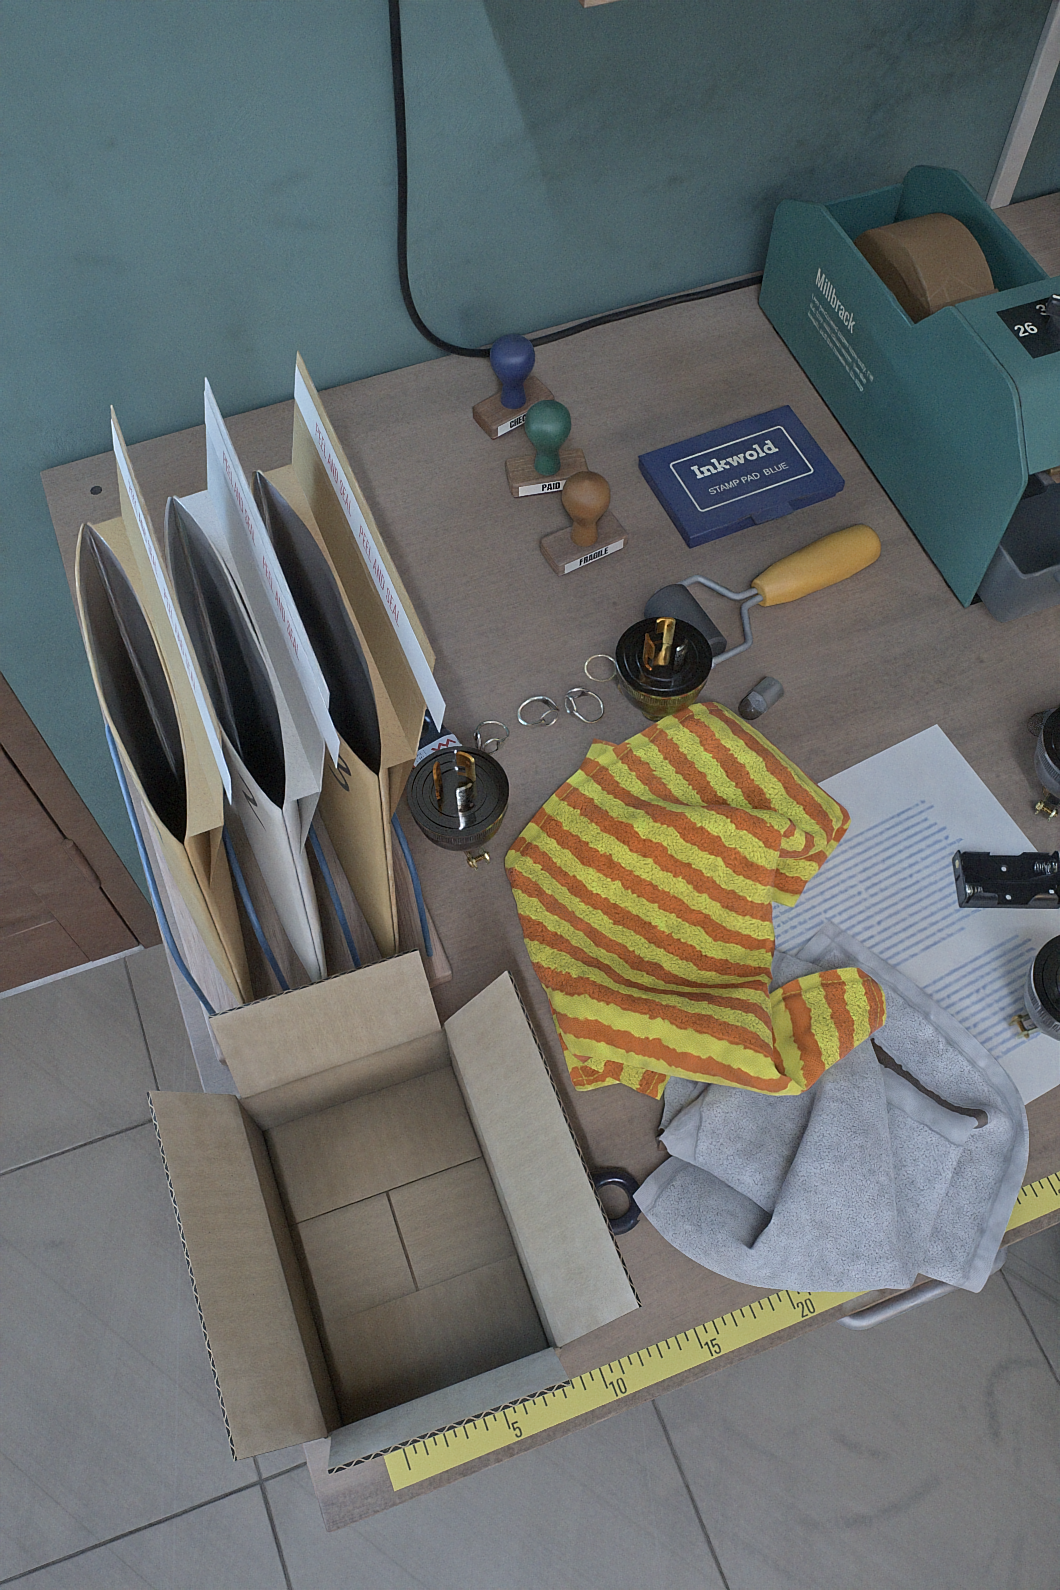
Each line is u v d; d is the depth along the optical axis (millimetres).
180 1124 583
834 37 852
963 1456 1315
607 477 895
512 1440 612
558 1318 569
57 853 1342
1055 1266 1403
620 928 728
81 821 1306
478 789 715
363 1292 642
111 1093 1504
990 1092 686
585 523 823
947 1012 705
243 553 535
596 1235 557
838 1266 628
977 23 883
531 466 880
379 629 515
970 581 815
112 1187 1453
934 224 826
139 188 766
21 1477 1312
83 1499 1302
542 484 876
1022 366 717
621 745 774
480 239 889
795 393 932
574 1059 697
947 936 732
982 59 911
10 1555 1278
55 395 868
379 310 909
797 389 934
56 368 851
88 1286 1402
